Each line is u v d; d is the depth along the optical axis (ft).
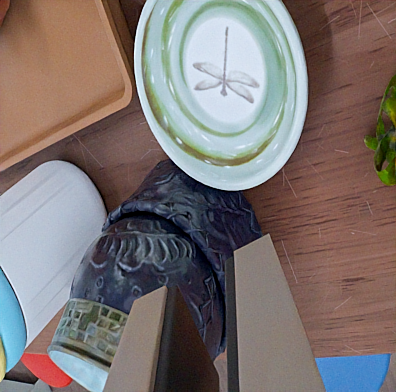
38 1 0.929
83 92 0.962
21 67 1.031
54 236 0.915
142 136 0.945
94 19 0.875
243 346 0.178
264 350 0.170
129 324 0.234
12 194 0.934
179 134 0.832
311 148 0.771
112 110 0.861
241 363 0.170
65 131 0.947
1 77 1.082
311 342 0.930
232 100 0.779
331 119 0.734
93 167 1.053
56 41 0.946
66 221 0.946
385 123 0.690
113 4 0.818
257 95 0.753
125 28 0.839
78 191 0.994
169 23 0.766
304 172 0.794
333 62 0.696
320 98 0.730
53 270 0.901
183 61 0.795
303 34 0.703
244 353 0.174
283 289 0.193
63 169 1.013
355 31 0.661
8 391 7.252
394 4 0.618
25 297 0.838
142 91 0.804
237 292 0.209
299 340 0.164
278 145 0.733
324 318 0.891
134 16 0.844
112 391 0.196
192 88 0.809
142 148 0.957
